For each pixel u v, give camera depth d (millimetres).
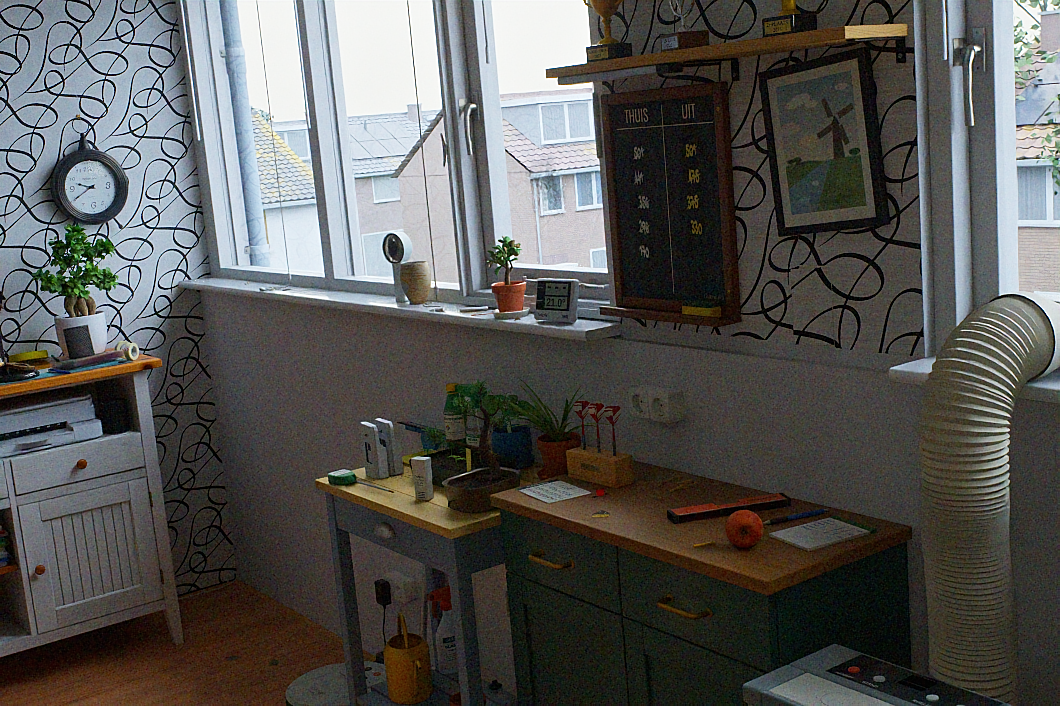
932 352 2216
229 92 4729
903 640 2283
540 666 2660
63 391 4271
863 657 2011
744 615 2120
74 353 4154
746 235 2490
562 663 2592
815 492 2434
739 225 2501
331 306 3737
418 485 2882
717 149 2485
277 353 4276
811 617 2133
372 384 3778
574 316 2906
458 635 2735
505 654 3196
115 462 4145
